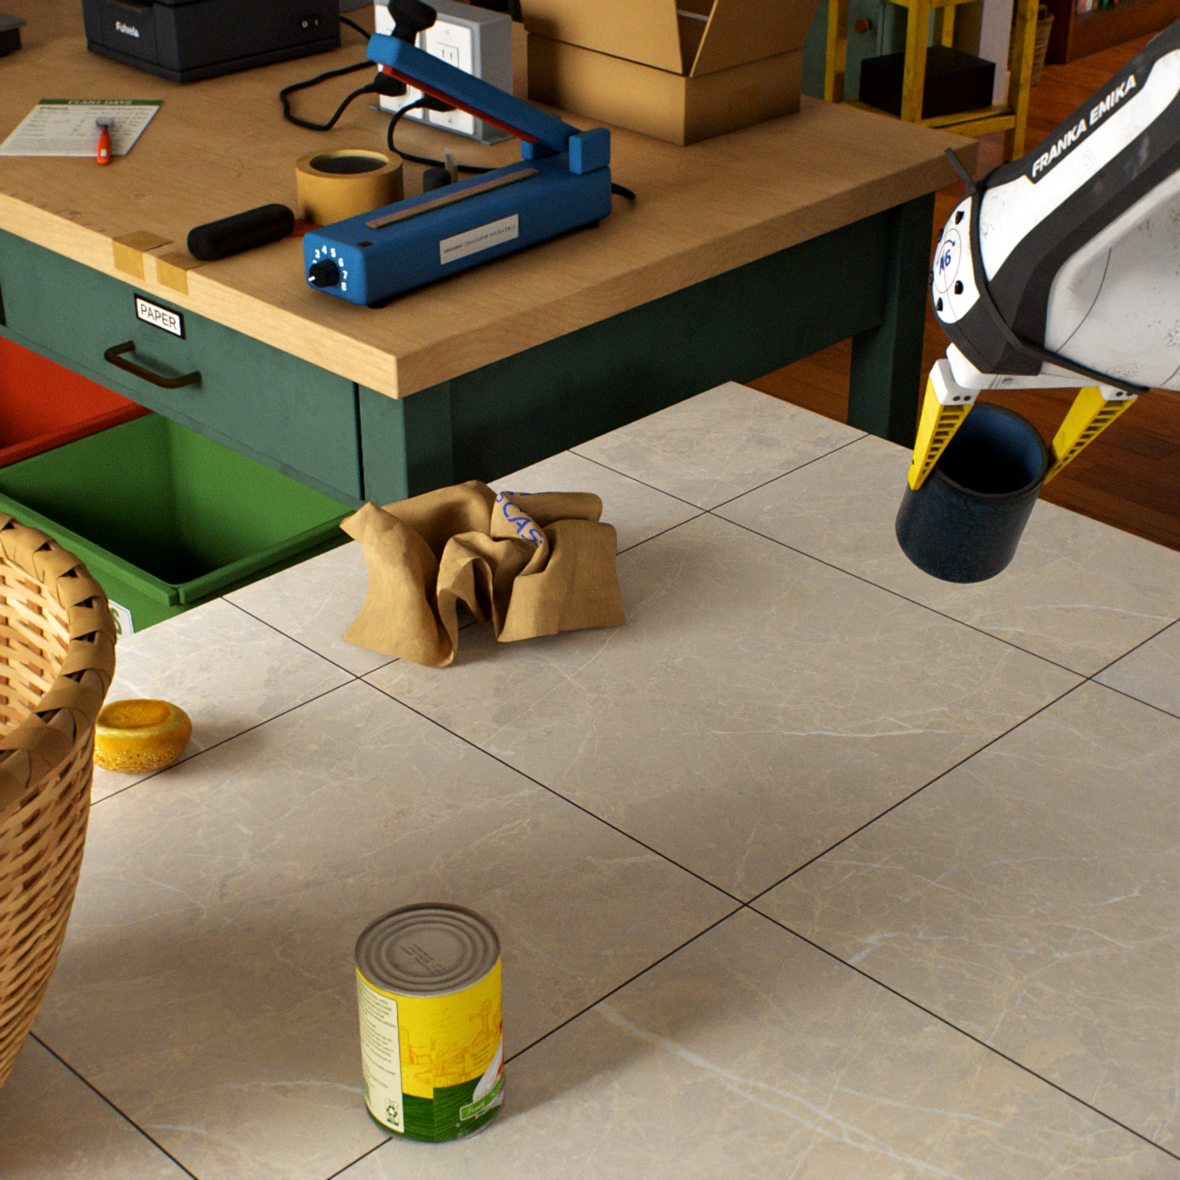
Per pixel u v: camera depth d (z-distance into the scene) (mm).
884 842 1339
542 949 1245
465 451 1924
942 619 1586
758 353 2199
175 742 1386
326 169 2035
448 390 1859
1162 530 3423
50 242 2086
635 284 1947
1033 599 1613
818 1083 1146
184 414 2085
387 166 2035
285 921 1268
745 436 1869
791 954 1242
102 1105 1131
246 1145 1105
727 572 1650
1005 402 3865
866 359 2387
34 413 3037
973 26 5286
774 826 1354
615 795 1384
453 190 1952
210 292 1916
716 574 1647
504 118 1919
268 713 1471
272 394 1962
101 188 2136
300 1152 1100
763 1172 1088
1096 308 986
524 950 1245
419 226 1866
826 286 2246
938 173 2246
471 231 1902
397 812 1367
